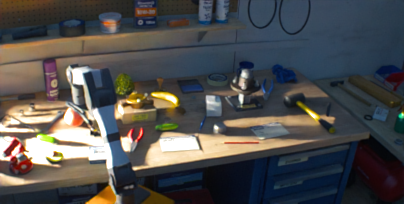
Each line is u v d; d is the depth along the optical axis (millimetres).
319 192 2026
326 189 2047
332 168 1982
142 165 1634
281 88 2291
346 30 2581
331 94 2496
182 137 1818
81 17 2005
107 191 1497
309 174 1935
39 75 2090
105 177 1582
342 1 2472
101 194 1480
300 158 1906
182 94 2168
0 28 1890
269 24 2296
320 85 2596
